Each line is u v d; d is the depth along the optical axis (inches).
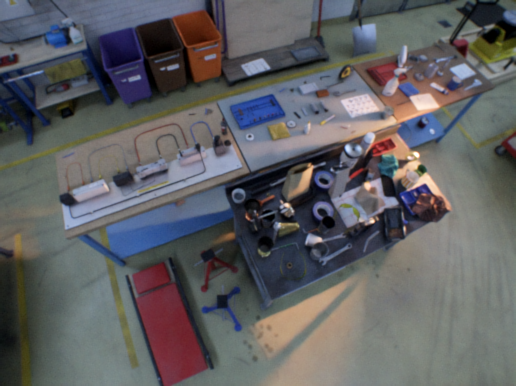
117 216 68.65
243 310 91.64
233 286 95.14
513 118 134.81
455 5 182.91
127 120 126.26
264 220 68.11
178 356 80.85
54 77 105.03
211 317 90.32
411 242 103.38
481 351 86.07
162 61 114.43
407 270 98.49
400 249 102.09
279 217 68.93
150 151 77.52
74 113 127.84
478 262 99.98
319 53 144.90
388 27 165.85
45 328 86.19
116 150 77.45
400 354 85.67
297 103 86.79
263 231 67.23
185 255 99.49
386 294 94.58
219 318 90.26
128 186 71.96
